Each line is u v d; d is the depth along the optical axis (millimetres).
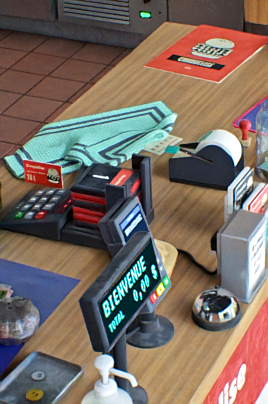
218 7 4780
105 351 1563
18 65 5038
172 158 2270
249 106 2583
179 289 1980
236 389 1966
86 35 5224
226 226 1925
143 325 1853
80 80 4879
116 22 5042
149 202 2136
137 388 1746
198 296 1895
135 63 2810
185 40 2918
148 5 4937
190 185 2287
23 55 5131
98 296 1537
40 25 5309
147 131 2471
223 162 2231
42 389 1759
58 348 1850
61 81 4876
